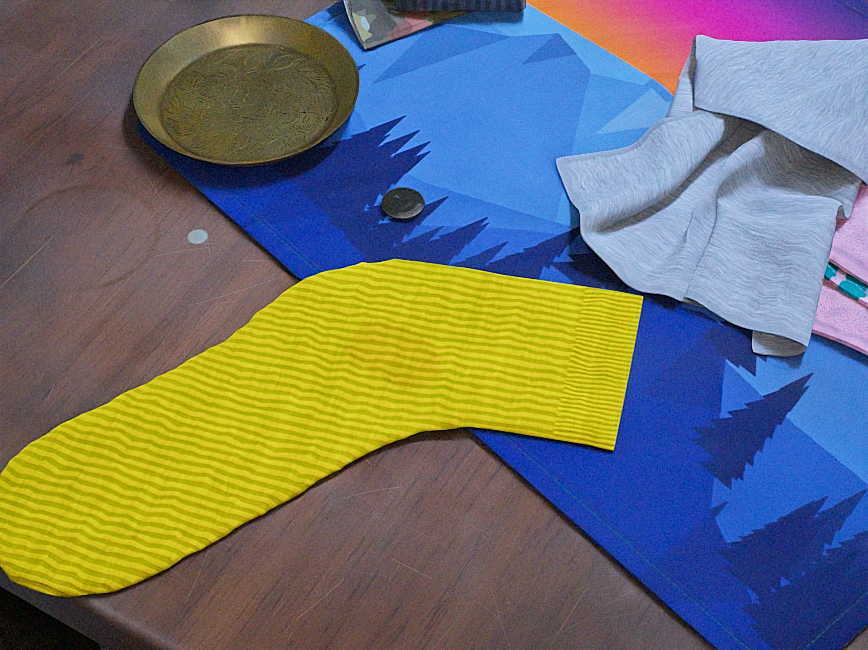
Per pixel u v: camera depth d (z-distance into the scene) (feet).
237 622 1.977
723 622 1.964
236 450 2.127
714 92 2.511
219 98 2.580
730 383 2.205
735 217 2.346
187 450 2.128
